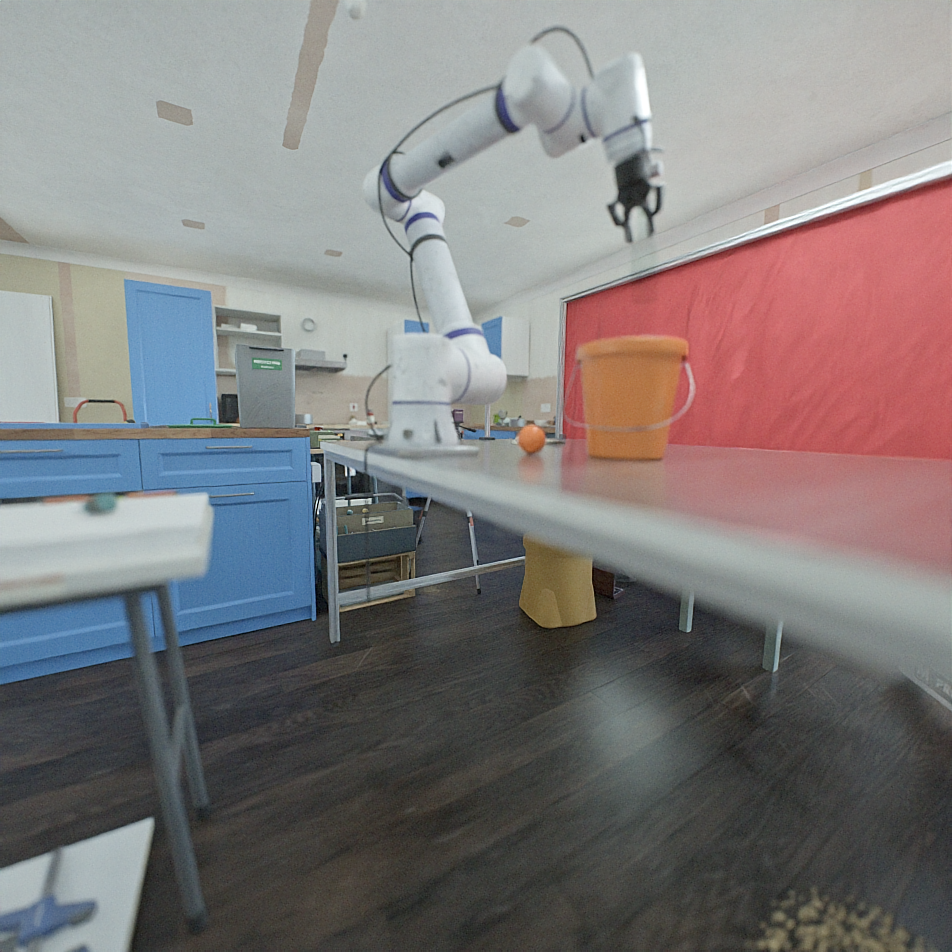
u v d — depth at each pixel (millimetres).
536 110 849
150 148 2146
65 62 1610
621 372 937
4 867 847
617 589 2338
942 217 1069
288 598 1895
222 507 1730
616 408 959
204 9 1404
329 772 1114
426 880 849
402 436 1028
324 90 1766
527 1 1375
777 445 1429
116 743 1195
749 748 1210
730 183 2414
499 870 871
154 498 874
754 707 1389
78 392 3635
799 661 1664
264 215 2868
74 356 3597
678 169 2292
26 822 947
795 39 1488
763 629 1928
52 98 1795
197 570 637
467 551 3064
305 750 1188
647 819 988
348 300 4743
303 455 1868
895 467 870
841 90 1712
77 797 1017
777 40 1494
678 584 372
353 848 912
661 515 382
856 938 747
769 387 1440
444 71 1665
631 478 641
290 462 1849
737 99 1780
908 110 1807
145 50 1563
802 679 1544
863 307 1218
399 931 760
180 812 724
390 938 749
